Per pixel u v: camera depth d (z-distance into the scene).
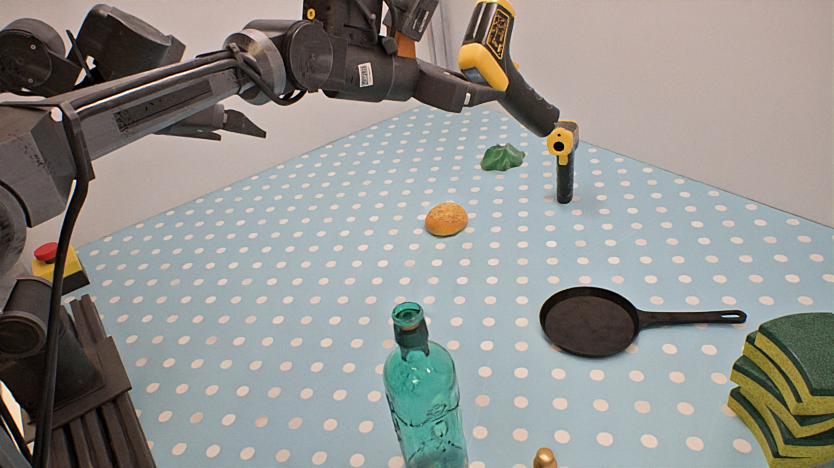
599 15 1.023
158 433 0.718
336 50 0.485
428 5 0.526
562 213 0.984
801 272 0.785
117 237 1.141
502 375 0.714
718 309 0.752
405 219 1.041
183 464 0.675
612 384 0.679
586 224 0.948
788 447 0.541
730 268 0.812
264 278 0.955
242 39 0.424
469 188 1.098
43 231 1.082
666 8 0.915
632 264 0.850
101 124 0.335
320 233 1.044
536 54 1.188
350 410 0.704
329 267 0.954
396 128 1.379
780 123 0.847
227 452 0.679
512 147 1.160
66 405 0.729
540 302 0.812
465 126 1.331
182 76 0.357
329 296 0.892
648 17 0.947
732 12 0.835
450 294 0.854
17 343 0.665
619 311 0.773
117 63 0.559
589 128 1.157
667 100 0.984
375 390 0.724
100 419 0.736
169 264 1.033
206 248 1.059
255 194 1.206
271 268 0.976
